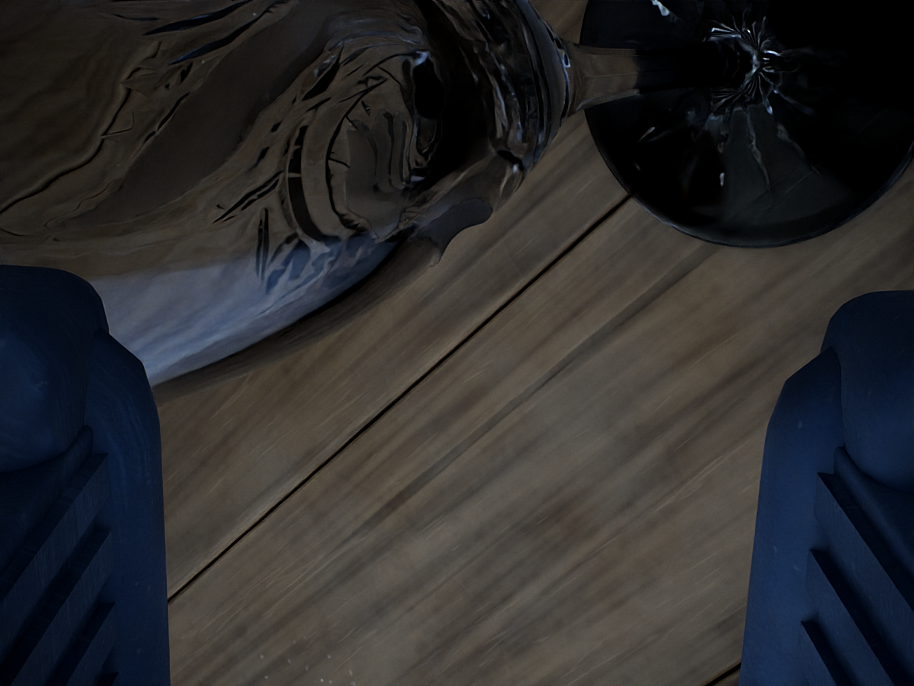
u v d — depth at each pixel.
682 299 0.333
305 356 0.383
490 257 0.354
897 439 0.085
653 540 0.346
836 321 0.096
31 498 0.083
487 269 0.355
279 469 0.392
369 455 0.378
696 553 0.341
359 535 0.383
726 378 0.331
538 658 0.365
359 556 0.384
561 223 0.344
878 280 0.313
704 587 0.342
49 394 0.086
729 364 0.331
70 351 0.089
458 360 0.362
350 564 0.386
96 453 0.091
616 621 0.354
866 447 0.087
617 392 0.344
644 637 0.351
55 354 0.087
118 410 0.092
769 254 0.322
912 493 0.086
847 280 0.316
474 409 0.362
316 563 0.391
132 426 0.093
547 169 0.343
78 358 0.089
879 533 0.085
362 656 0.389
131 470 0.093
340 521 0.385
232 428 0.397
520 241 0.349
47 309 0.089
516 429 0.358
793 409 0.094
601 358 0.344
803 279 0.320
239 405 0.395
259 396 0.391
